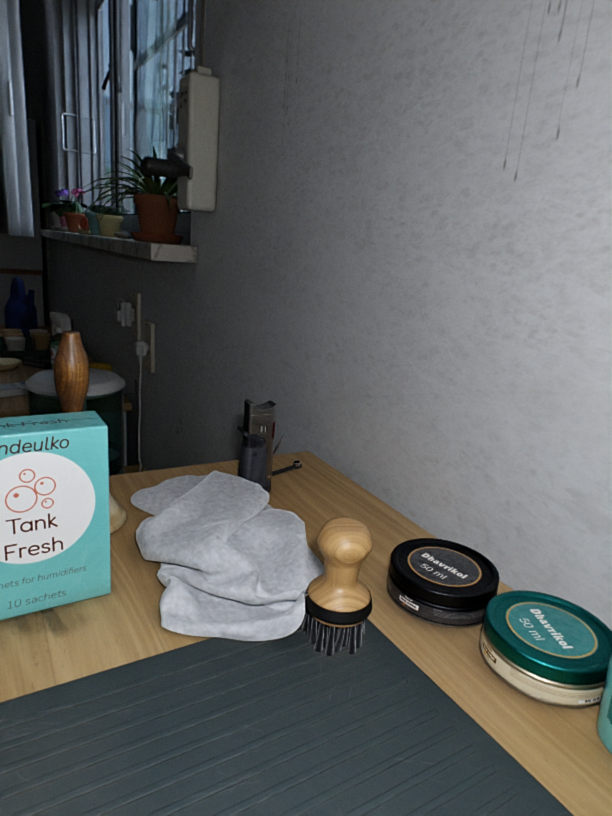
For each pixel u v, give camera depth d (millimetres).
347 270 619
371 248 579
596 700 314
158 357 1302
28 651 322
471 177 458
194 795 242
